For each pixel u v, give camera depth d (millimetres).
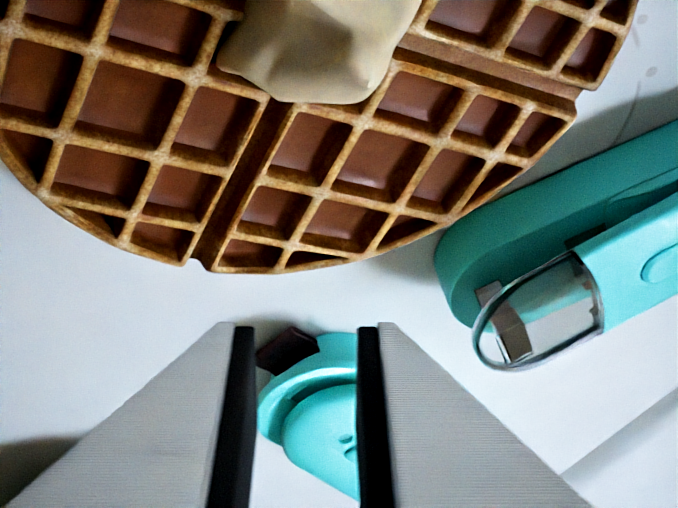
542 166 331
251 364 93
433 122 287
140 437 78
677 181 316
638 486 507
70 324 327
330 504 444
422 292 360
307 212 294
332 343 358
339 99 243
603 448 487
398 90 278
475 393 413
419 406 83
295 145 282
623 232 309
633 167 323
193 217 287
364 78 231
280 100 257
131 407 82
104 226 281
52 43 235
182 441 77
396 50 268
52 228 298
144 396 84
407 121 283
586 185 325
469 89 277
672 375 442
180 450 76
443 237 340
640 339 416
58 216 295
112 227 284
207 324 343
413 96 281
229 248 304
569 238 336
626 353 421
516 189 336
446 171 304
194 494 71
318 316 355
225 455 79
